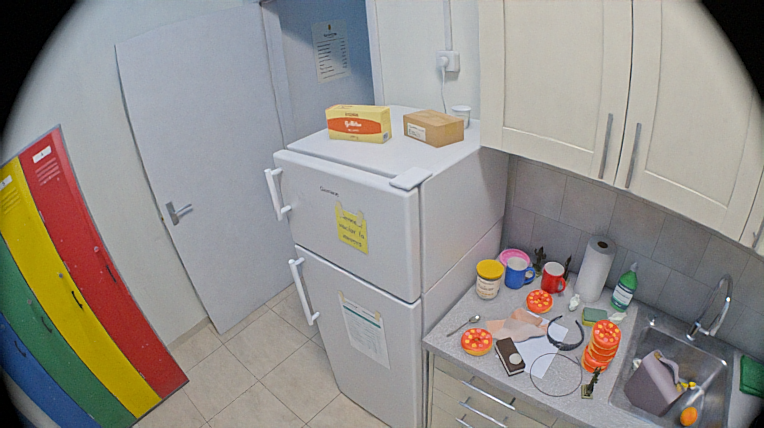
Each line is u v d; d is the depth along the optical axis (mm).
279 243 2575
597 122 733
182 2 1442
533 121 859
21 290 1001
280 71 2066
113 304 1494
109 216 1658
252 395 2029
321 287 1399
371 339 1353
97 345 1449
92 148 1424
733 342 904
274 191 1147
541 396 962
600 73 662
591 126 756
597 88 690
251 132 2056
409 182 856
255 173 2200
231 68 1758
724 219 585
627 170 739
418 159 988
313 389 2063
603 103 694
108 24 1154
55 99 1103
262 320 2531
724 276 795
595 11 574
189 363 2220
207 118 1785
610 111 693
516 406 1107
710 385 923
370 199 937
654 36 505
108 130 1467
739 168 500
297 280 1378
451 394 1337
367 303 1229
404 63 1371
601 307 1203
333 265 1255
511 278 1299
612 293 1251
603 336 916
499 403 1084
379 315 1215
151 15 1338
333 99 2684
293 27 2119
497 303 1280
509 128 914
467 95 1280
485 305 1278
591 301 1225
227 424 1857
